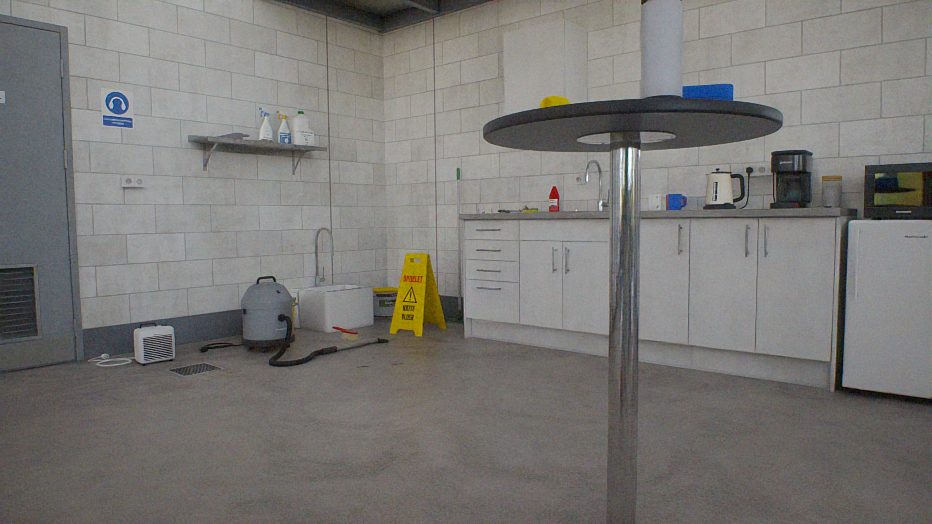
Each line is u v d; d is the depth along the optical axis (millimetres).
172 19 4164
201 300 4417
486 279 4308
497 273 4242
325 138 5208
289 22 4884
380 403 2887
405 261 4733
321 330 4741
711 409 2727
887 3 3161
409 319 4606
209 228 4443
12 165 3478
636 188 1359
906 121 3147
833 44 3340
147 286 4115
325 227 5247
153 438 2425
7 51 3429
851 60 3290
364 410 2782
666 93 1109
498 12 4798
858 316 2833
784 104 3526
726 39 3709
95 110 3816
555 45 4111
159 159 4143
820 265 2951
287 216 4951
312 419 2659
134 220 4033
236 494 1923
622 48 4152
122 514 1783
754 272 3153
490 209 4978
